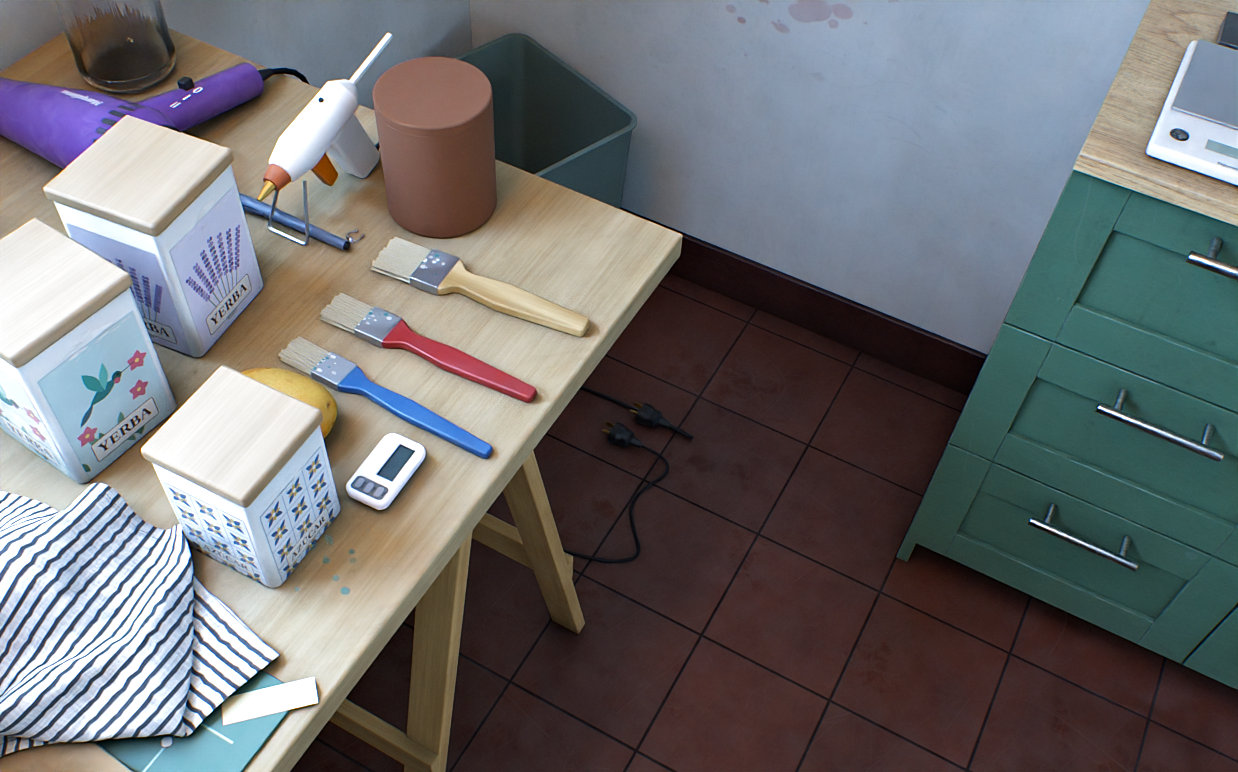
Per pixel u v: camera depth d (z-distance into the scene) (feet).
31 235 2.642
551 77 6.178
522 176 3.577
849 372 6.526
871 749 5.129
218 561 2.678
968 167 5.484
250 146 3.616
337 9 5.331
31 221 2.671
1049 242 3.996
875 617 5.547
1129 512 4.680
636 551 5.714
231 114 3.712
